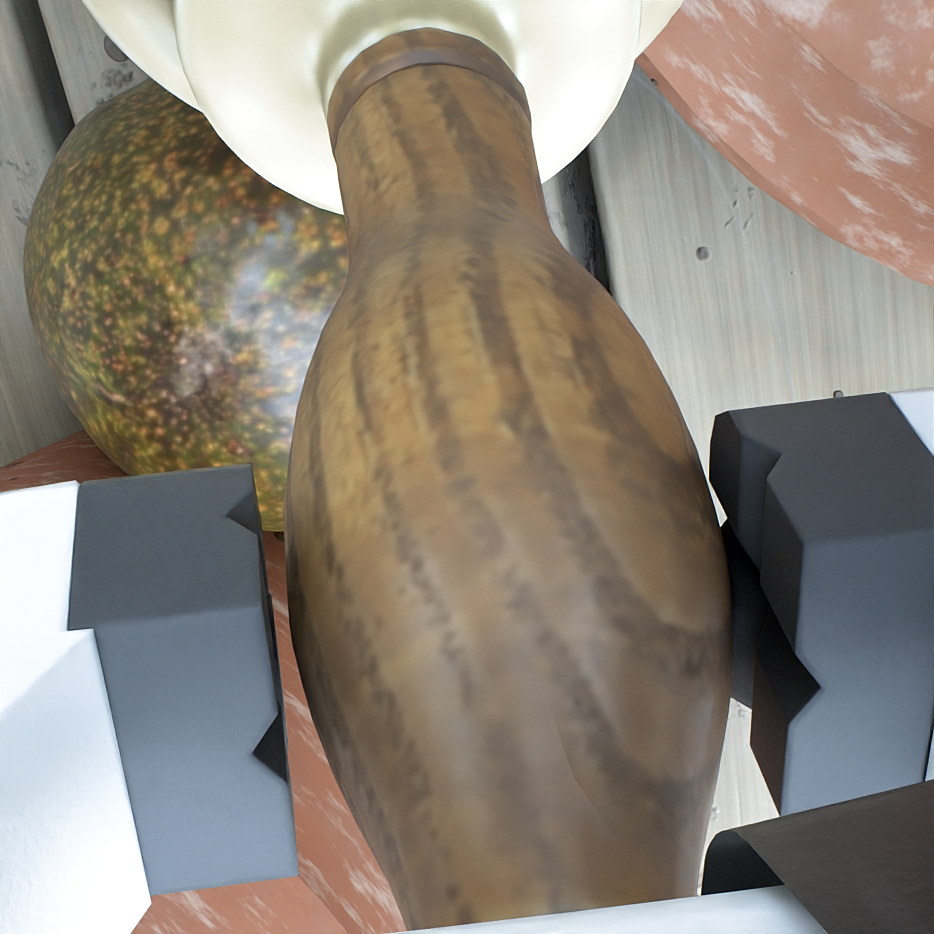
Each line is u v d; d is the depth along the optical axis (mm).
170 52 195
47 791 81
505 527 85
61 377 253
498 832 78
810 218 231
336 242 223
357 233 121
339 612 89
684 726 82
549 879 76
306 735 239
